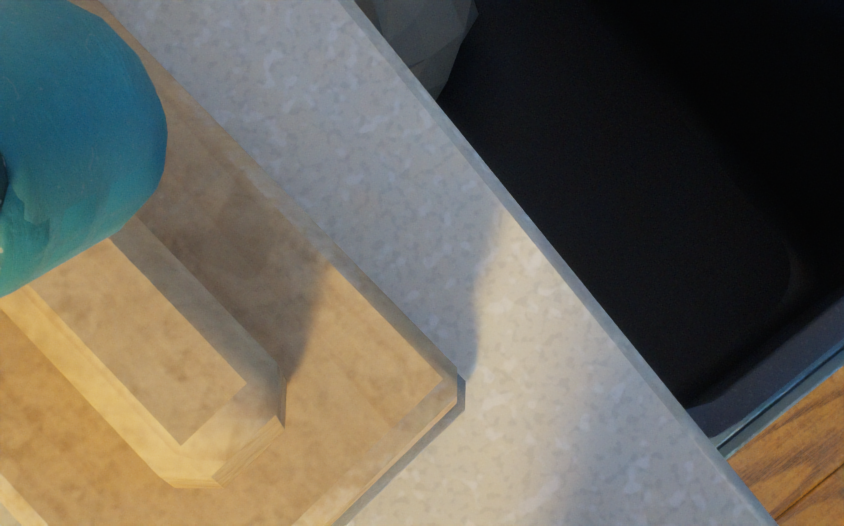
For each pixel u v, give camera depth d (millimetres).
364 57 336
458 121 646
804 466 1182
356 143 333
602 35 651
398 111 334
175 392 275
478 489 322
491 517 321
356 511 316
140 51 315
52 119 158
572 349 326
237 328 281
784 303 634
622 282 636
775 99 584
